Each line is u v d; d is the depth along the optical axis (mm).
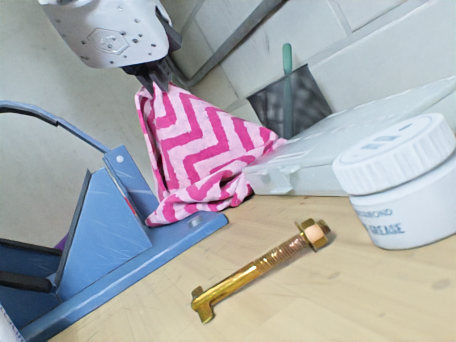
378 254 221
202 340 234
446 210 196
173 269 392
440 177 196
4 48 1077
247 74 854
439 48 458
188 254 412
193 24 951
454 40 438
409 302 172
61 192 1092
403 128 221
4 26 1080
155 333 277
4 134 1066
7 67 1076
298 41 660
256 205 451
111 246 458
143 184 588
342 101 643
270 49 737
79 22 440
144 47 467
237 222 427
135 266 424
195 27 950
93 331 348
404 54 501
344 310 190
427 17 451
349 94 621
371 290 194
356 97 612
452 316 152
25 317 433
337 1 548
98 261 454
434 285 174
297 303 217
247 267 261
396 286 187
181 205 523
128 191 582
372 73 561
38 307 437
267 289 250
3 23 1080
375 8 502
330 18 575
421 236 201
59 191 1091
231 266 318
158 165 599
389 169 198
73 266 447
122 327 320
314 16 600
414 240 203
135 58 484
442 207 196
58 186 1091
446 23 436
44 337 390
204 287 307
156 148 592
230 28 818
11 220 1058
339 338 174
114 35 454
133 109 1151
